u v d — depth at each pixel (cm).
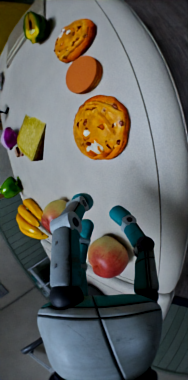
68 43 13.2
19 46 22.4
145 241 9.8
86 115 17.8
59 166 29.9
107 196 23.9
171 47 39.9
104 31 10.7
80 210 9.2
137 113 15.2
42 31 13.1
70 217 7.6
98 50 13.3
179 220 17.5
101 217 27.1
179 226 17.9
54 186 34.6
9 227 143.4
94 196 26.1
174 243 18.9
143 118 15.0
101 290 43.4
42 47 18.5
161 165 16.1
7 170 138.1
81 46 13.2
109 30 10.3
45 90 23.7
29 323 101.2
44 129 28.3
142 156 17.2
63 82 19.9
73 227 7.4
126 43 10.7
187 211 17.5
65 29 11.7
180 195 16.4
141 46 10.2
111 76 14.6
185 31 25.9
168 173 16.0
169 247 19.6
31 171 41.7
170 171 15.7
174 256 19.8
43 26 12.0
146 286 6.9
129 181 20.0
